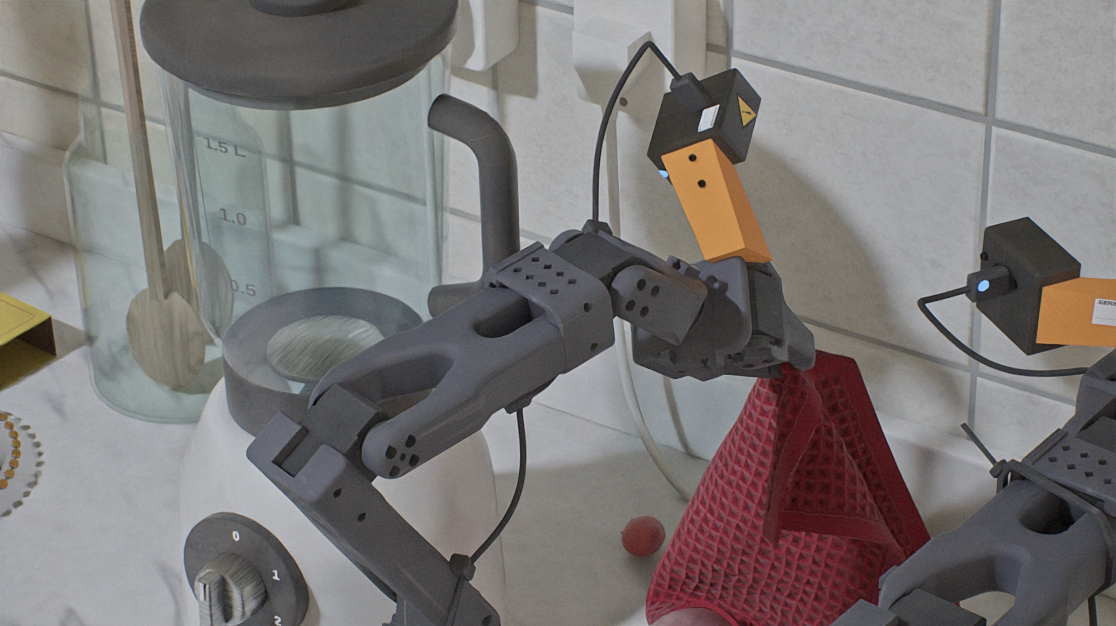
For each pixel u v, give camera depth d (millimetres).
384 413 1213
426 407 1212
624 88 1541
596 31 1538
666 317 1286
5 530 1639
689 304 1293
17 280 1868
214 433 1459
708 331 1329
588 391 1706
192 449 1482
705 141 1318
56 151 1886
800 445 1394
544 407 1732
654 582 1532
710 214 1326
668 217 1638
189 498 1472
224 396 1477
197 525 1454
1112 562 1128
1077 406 1202
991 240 1238
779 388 1430
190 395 1751
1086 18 1431
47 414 1737
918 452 1591
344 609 1448
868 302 1588
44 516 1649
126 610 1575
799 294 1612
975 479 1578
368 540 1221
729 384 1644
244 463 1440
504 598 1533
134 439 1713
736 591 1510
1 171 1905
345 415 1216
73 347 1799
